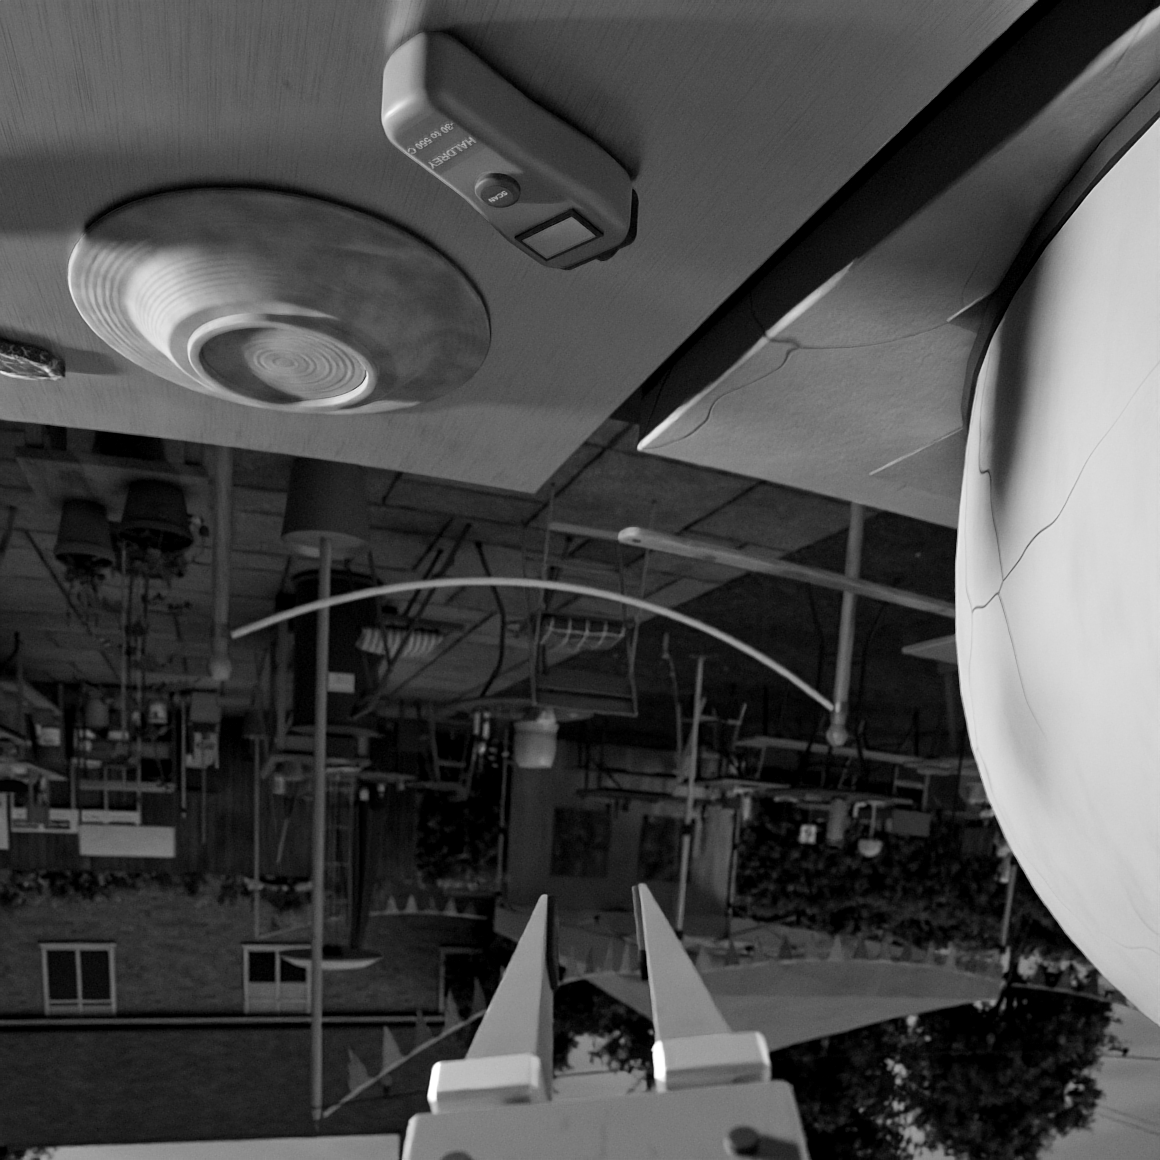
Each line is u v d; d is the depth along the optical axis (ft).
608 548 13.124
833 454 2.479
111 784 27.239
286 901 39.165
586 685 11.916
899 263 1.604
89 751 26.978
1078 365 1.347
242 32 1.145
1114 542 1.326
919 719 25.528
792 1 1.058
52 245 1.636
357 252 1.637
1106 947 1.947
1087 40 1.114
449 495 11.347
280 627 17.446
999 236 1.491
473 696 27.310
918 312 1.757
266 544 13.555
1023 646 1.661
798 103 1.235
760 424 2.338
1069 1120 84.226
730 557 4.106
